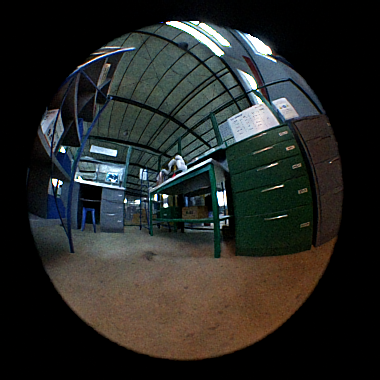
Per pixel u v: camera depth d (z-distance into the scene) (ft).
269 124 2.845
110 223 5.235
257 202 1.966
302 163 1.027
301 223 0.977
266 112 2.829
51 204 0.599
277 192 1.587
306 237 0.765
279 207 1.512
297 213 1.112
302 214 0.994
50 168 0.489
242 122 3.994
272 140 1.650
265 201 1.809
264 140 1.831
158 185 5.257
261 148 1.918
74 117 0.796
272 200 1.672
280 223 1.431
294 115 1.567
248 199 2.158
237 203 2.381
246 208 2.172
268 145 1.756
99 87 1.113
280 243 1.315
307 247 0.674
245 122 3.858
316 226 0.602
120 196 6.116
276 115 2.434
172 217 5.216
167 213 5.465
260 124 3.223
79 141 1.576
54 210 0.708
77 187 3.836
